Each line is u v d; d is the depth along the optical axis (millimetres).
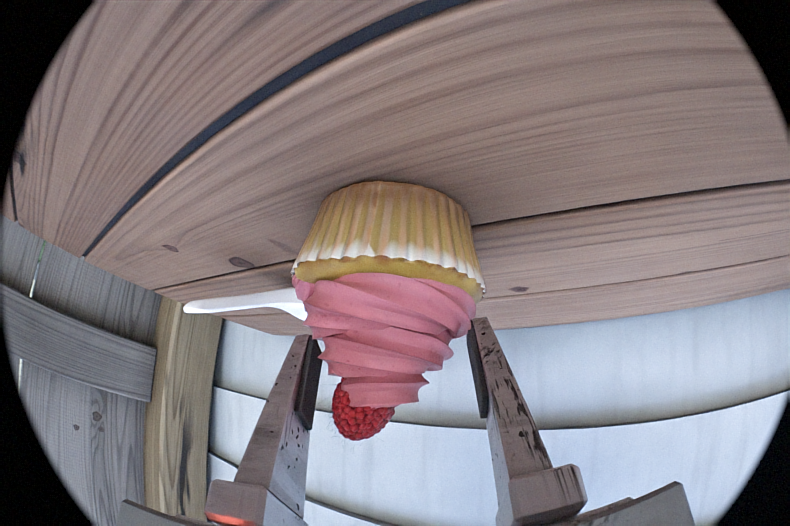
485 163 103
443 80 76
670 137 77
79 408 342
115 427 392
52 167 103
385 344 102
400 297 99
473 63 70
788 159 62
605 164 94
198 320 497
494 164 103
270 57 70
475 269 116
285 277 217
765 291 171
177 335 460
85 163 104
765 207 89
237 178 119
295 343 121
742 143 67
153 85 74
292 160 109
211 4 54
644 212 114
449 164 106
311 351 118
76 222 162
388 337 103
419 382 109
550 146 92
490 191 116
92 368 359
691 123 69
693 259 142
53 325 312
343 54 73
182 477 403
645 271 162
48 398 295
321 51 72
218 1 53
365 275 103
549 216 129
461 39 64
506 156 99
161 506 354
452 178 112
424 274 104
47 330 301
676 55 52
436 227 108
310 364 115
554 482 62
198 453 442
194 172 115
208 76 74
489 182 112
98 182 119
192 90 78
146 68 67
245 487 67
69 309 363
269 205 136
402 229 104
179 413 434
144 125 89
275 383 104
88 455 328
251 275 221
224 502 63
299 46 68
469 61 70
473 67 71
